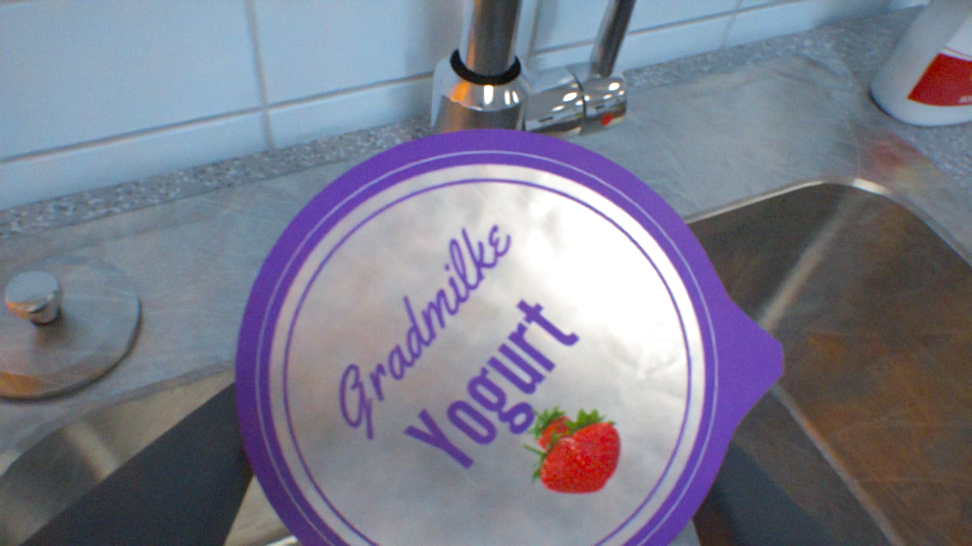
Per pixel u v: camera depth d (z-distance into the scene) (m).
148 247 0.333
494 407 0.102
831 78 0.468
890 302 0.434
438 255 0.099
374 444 0.102
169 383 0.295
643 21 0.442
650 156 0.407
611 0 0.312
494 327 0.101
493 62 0.293
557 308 0.101
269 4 0.329
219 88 0.350
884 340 0.443
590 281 0.100
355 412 0.101
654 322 0.101
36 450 0.279
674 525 0.104
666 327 0.101
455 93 0.300
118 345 0.295
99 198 0.350
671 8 0.444
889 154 0.430
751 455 0.495
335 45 0.360
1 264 0.318
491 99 0.299
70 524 0.085
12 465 0.272
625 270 0.100
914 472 0.447
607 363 0.101
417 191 0.099
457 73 0.332
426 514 0.103
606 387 0.102
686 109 0.436
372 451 0.102
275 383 0.101
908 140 0.439
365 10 0.353
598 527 0.104
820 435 0.505
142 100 0.338
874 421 0.464
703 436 0.103
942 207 0.407
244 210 0.352
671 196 0.389
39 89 0.313
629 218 0.100
